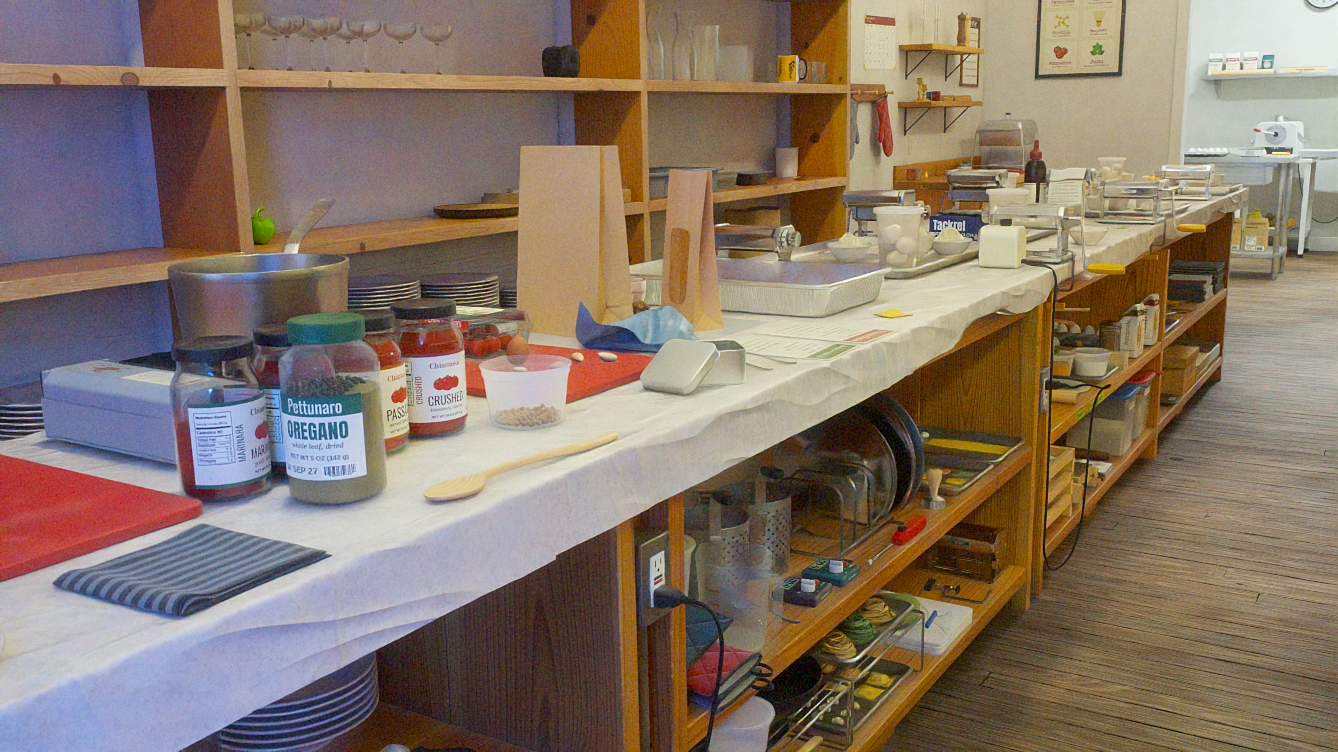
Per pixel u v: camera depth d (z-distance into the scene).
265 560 1.066
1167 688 2.780
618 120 4.212
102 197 2.905
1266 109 10.967
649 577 1.588
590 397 1.696
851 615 2.461
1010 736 2.581
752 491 2.371
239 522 1.192
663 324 2.020
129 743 0.904
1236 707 2.686
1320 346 6.650
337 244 3.063
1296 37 10.739
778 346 2.029
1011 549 3.204
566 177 2.125
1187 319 4.937
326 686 1.708
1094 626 3.120
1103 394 3.745
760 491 2.223
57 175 2.806
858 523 2.434
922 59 6.968
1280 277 9.322
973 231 3.399
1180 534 3.777
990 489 2.849
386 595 1.119
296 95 3.361
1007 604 3.238
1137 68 7.665
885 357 2.077
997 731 2.603
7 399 2.614
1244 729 2.591
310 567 1.067
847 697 2.257
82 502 1.221
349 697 1.663
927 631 2.737
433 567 1.170
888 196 3.450
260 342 1.306
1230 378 5.916
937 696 2.764
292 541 1.135
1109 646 3.002
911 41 7.062
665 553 1.616
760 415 1.719
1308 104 10.785
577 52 3.888
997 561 3.109
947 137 7.712
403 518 1.193
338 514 1.211
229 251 2.843
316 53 3.406
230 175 2.793
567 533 1.351
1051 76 7.932
